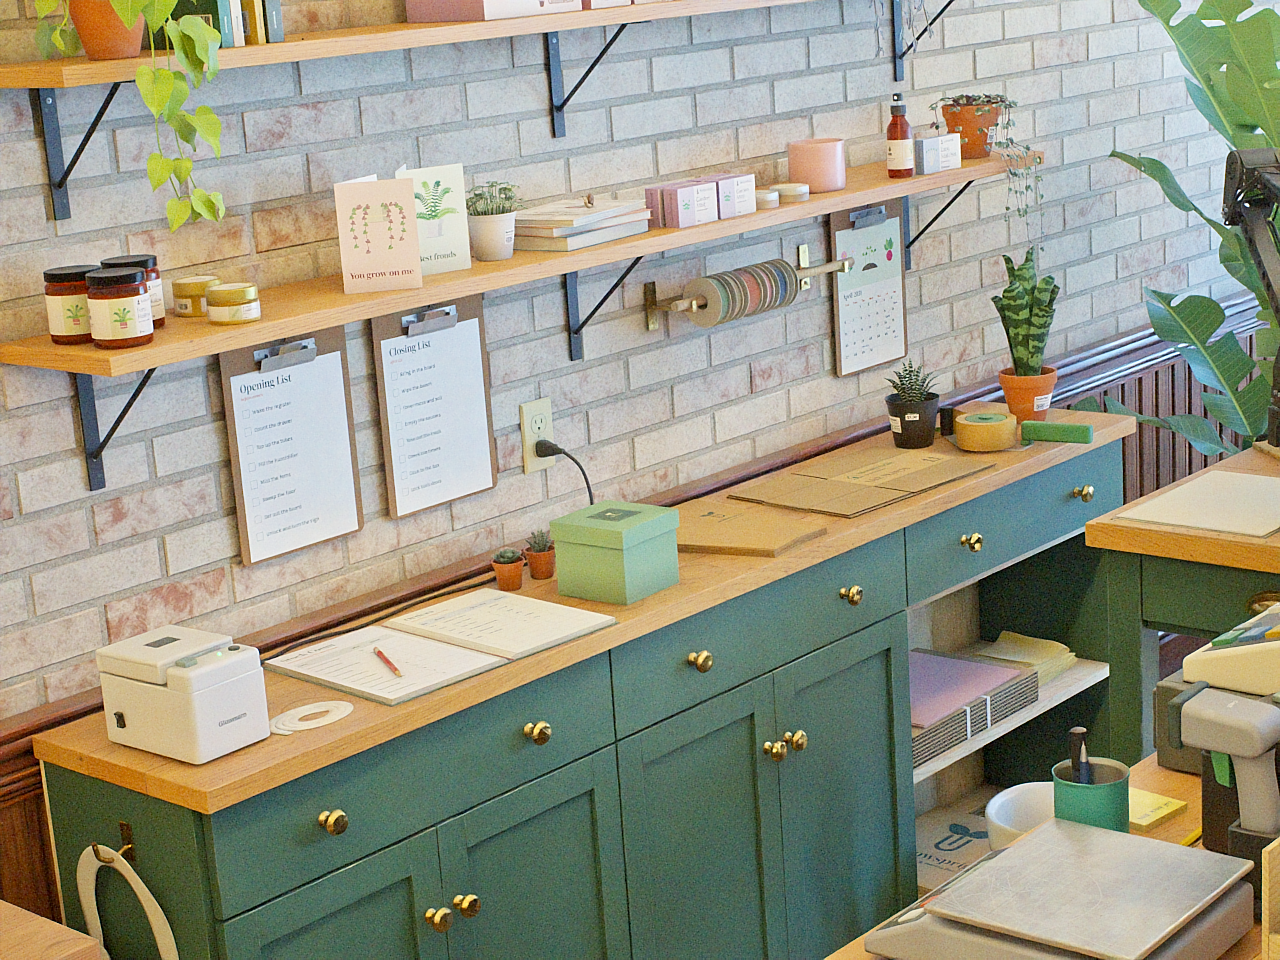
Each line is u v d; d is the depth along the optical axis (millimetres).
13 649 2909
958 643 4518
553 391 3616
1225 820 2234
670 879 3395
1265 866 1756
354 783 2873
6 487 2874
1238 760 2103
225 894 2734
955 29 4345
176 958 2795
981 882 2051
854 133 4142
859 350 4210
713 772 3444
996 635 4548
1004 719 4122
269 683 3045
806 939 3667
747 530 3589
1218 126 4414
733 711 3451
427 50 3328
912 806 3859
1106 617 4364
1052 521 4100
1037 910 1986
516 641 3122
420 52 3318
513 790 3102
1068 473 4123
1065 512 4131
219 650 2798
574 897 3234
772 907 3586
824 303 4134
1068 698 4467
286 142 3151
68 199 2885
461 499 3488
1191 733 2108
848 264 4017
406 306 3029
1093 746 4454
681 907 3423
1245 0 4052
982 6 4410
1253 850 2106
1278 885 1772
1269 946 1771
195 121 2675
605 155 3644
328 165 3211
